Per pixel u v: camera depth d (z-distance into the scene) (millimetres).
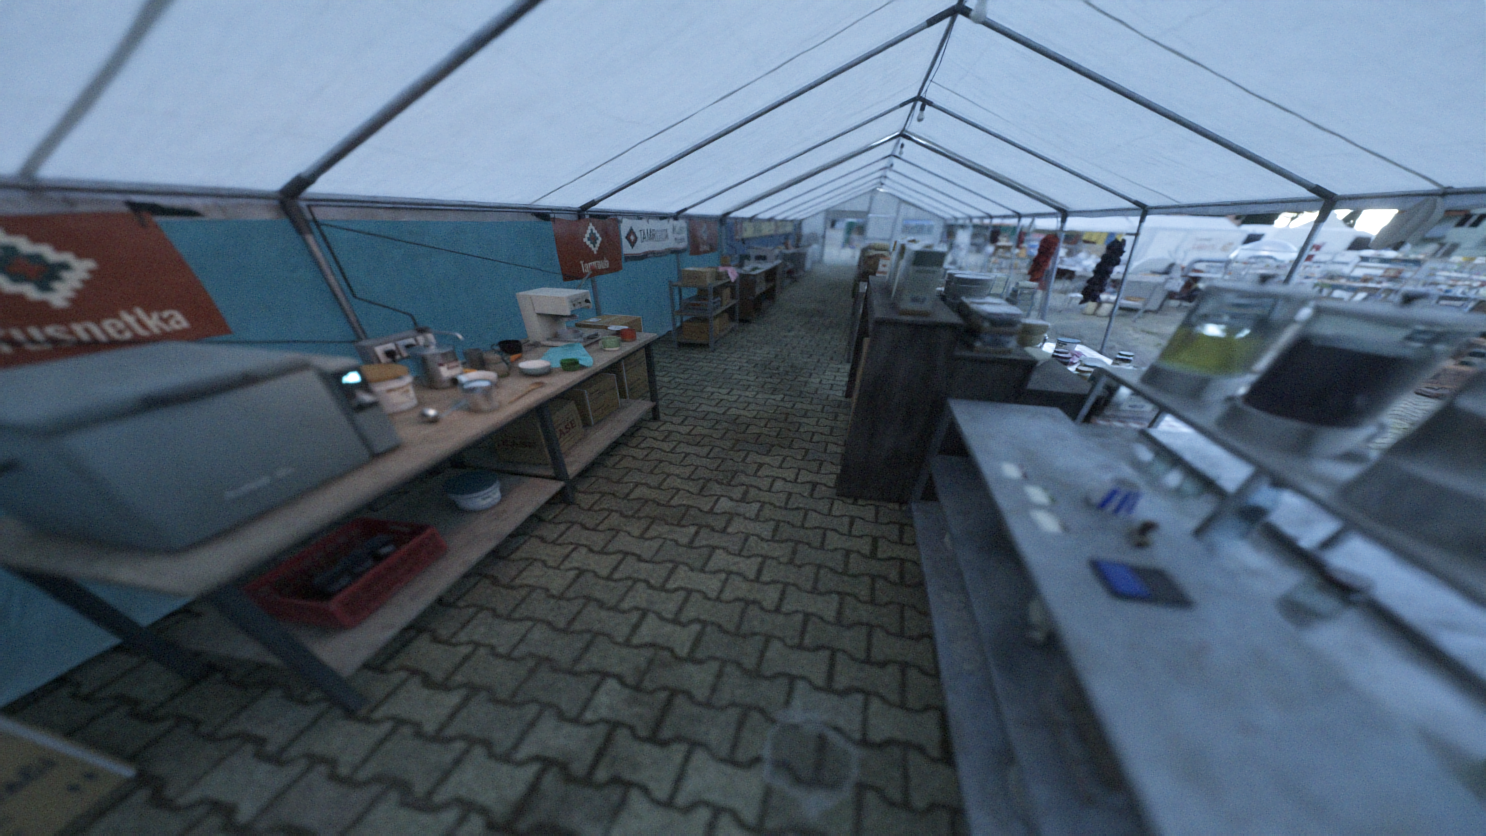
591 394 2656
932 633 1631
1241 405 1126
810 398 3737
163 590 869
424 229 2197
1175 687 707
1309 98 1879
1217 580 932
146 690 1331
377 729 1258
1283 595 991
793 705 1369
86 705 1285
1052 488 1239
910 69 3228
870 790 1174
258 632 1020
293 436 1109
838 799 1151
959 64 3057
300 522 1056
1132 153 3176
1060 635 797
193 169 1344
